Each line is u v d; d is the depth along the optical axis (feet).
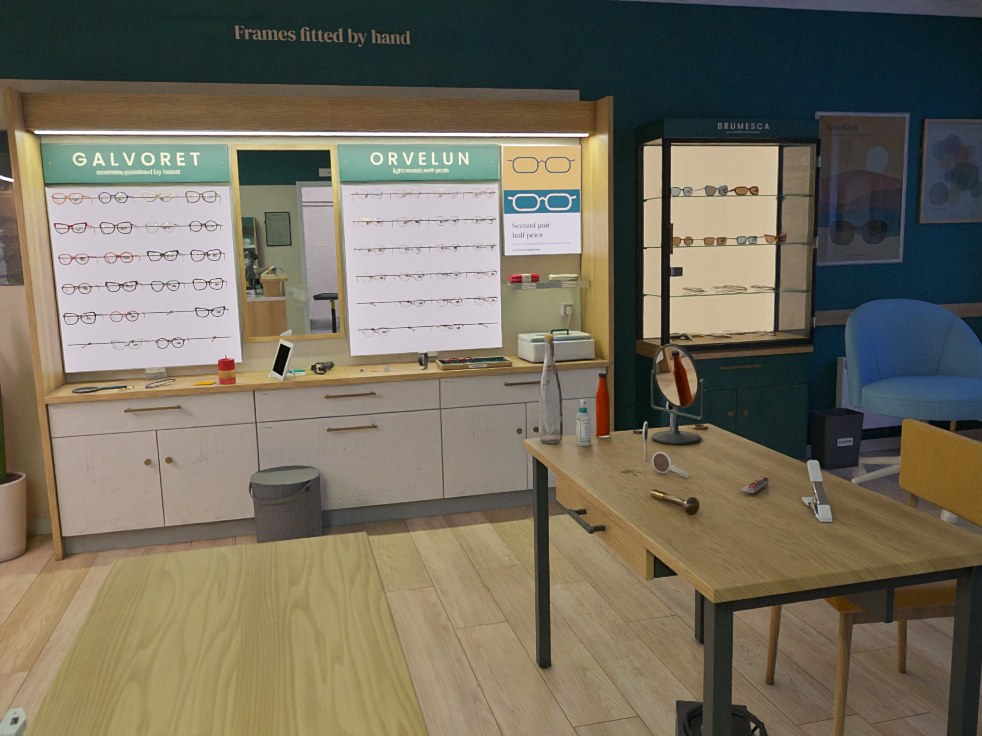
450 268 14.283
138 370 13.434
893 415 12.971
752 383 14.997
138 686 1.829
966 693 5.581
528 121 13.590
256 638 2.039
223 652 1.972
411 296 14.186
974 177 16.865
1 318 12.876
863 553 5.339
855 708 7.941
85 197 12.732
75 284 12.872
